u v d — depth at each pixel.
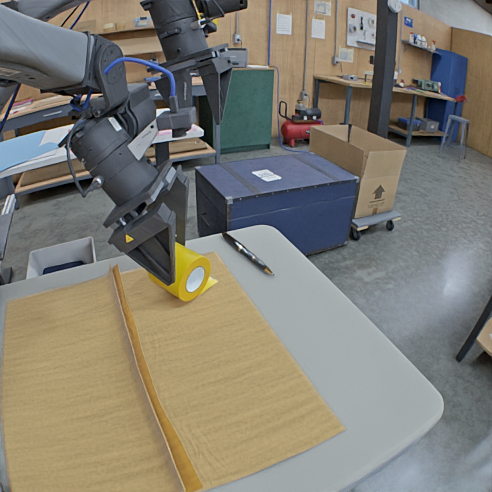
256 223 1.810
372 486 0.929
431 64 4.796
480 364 1.348
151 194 0.331
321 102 4.398
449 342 1.499
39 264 1.833
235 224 1.756
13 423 0.264
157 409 0.295
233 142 3.699
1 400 0.284
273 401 0.322
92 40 0.247
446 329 1.578
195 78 3.149
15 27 0.154
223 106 0.450
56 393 0.308
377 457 0.261
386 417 0.298
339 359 0.368
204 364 0.361
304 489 0.239
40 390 0.308
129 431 0.283
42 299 0.432
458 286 1.879
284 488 0.241
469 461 0.922
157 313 0.425
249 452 0.273
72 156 1.217
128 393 0.321
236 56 3.181
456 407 1.167
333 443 0.279
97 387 0.322
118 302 0.413
